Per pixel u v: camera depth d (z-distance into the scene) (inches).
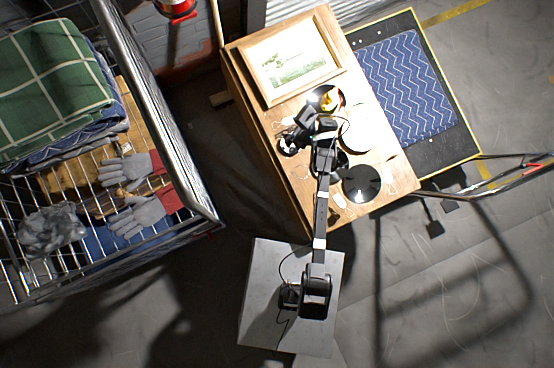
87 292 92.80
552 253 100.92
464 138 90.51
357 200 70.13
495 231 100.68
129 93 68.42
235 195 97.62
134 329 92.47
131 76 32.91
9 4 54.97
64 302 92.23
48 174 65.94
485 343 97.19
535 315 98.77
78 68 51.93
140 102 32.71
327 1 86.87
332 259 72.44
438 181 101.31
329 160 54.66
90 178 66.28
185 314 93.56
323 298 71.51
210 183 97.58
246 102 71.80
